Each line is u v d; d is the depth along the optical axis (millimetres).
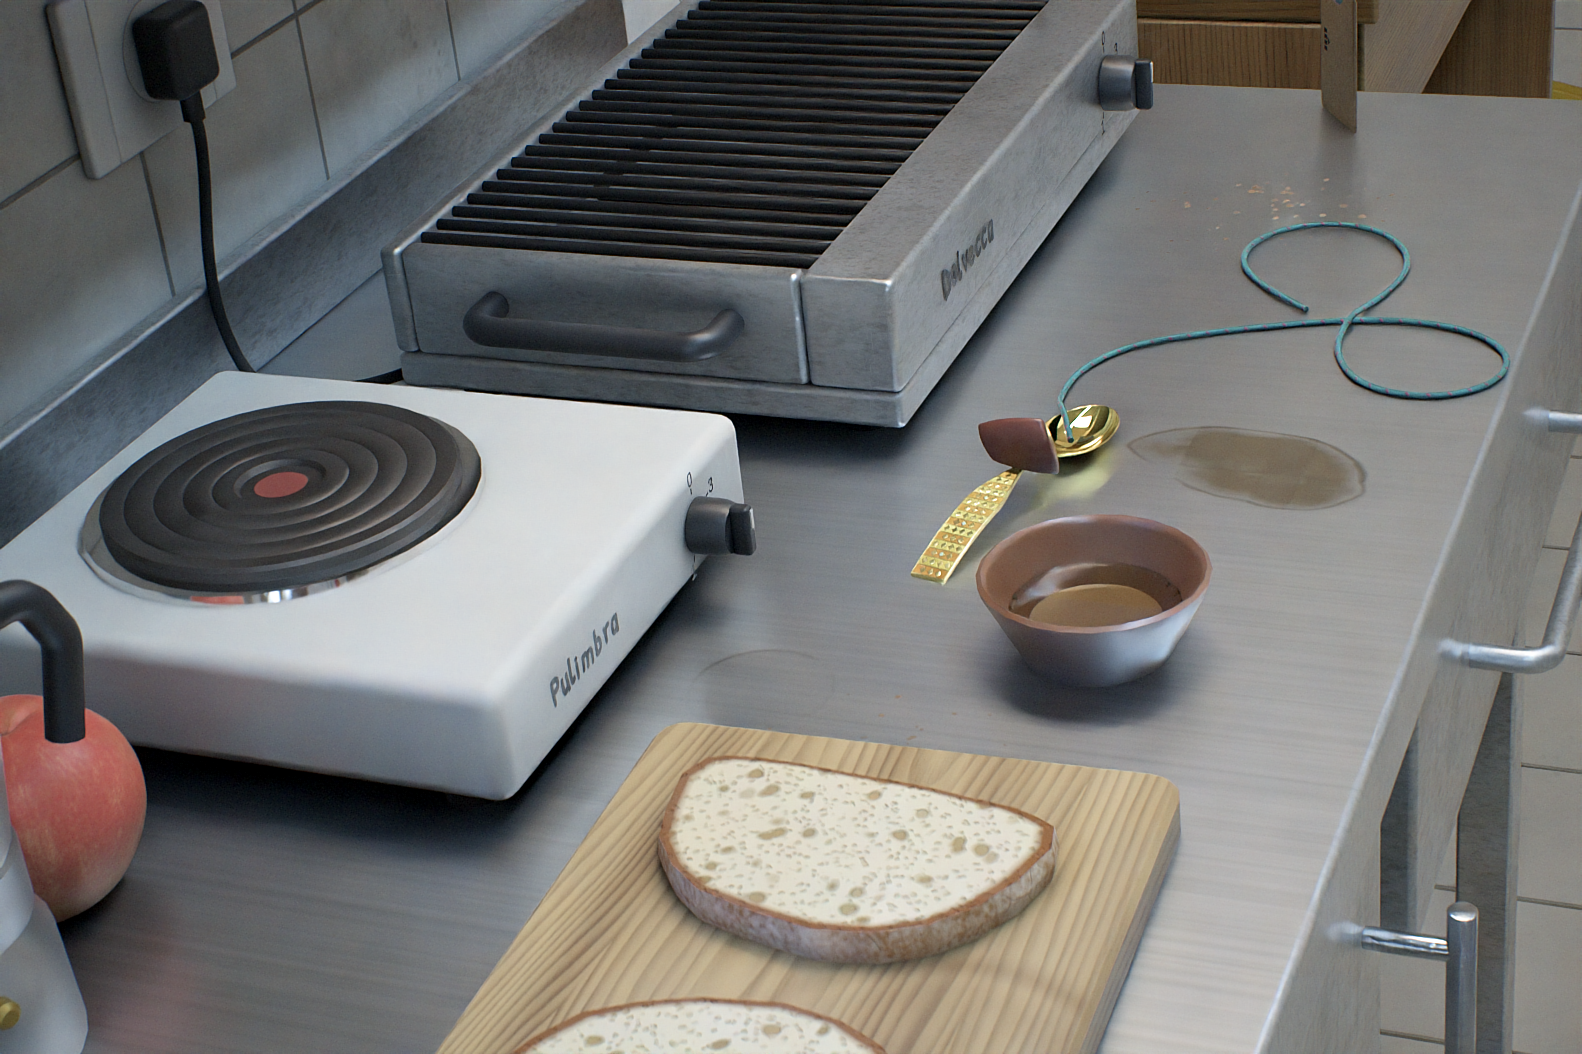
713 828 955
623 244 1288
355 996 946
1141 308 1367
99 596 1085
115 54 1275
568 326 1254
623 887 952
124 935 991
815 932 899
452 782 1018
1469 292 1345
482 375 1324
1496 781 1743
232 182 1389
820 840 942
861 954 899
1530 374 1311
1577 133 1507
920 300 1252
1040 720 1053
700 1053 850
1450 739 1240
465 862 1009
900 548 1181
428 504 1102
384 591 1065
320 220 1446
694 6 1588
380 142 1510
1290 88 1757
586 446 1157
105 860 980
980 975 890
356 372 1394
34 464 1245
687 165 1516
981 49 1487
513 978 914
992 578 1091
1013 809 946
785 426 1293
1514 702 1712
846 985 893
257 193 1411
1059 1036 860
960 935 902
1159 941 928
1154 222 1459
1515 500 1367
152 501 1129
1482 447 1208
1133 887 923
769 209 1380
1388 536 1148
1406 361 1287
